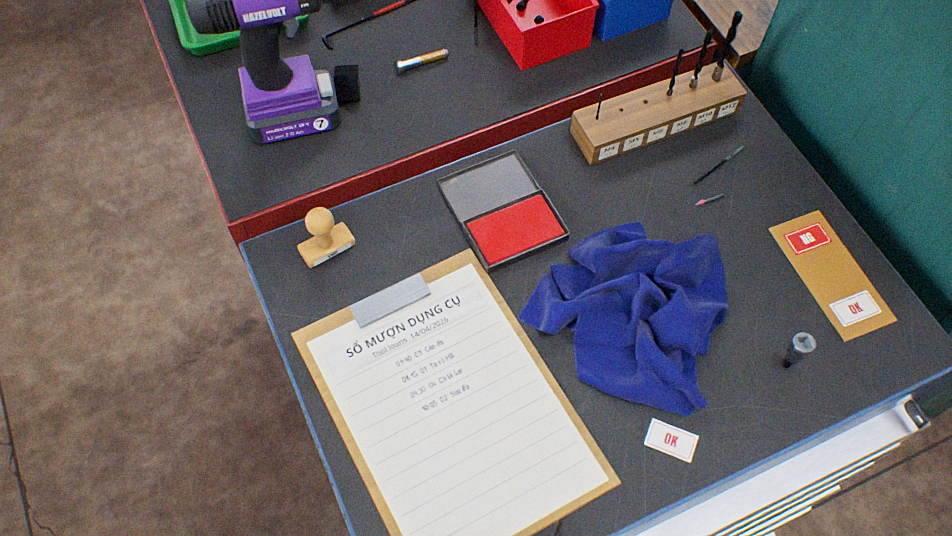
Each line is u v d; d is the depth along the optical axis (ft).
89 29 8.424
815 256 3.342
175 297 6.980
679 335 3.070
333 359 3.128
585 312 3.130
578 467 2.930
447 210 3.464
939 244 3.344
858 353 3.150
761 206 3.464
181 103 3.754
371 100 3.743
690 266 3.195
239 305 6.941
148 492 6.211
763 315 3.227
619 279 3.187
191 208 7.399
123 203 7.428
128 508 6.156
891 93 3.278
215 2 2.989
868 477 6.231
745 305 3.248
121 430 6.438
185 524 6.098
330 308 3.253
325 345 3.156
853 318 3.208
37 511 6.149
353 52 3.879
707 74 3.631
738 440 2.993
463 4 4.020
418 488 2.898
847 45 3.400
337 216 3.453
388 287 3.281
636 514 2.872
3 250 7.206
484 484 2.904
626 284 3.180
